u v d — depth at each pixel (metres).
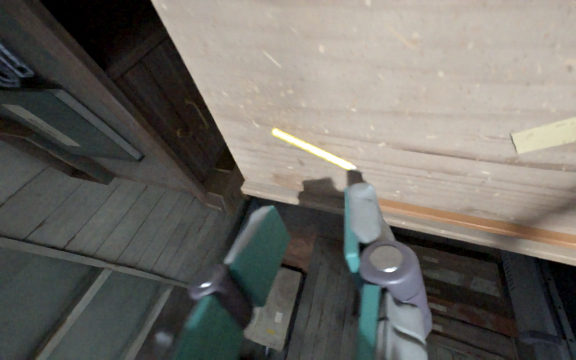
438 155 0.156
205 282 0.078
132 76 0.508
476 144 0.141
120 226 1.203
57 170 0.913
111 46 0.519
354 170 0.188
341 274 2.755
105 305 1.323
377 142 0.162
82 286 1.146
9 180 0.805
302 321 2.525
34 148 0.809
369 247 0.062
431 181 0.181
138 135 0.562
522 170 0.148
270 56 0.129
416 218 0.227
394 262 0.054
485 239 0.210
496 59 0.102
